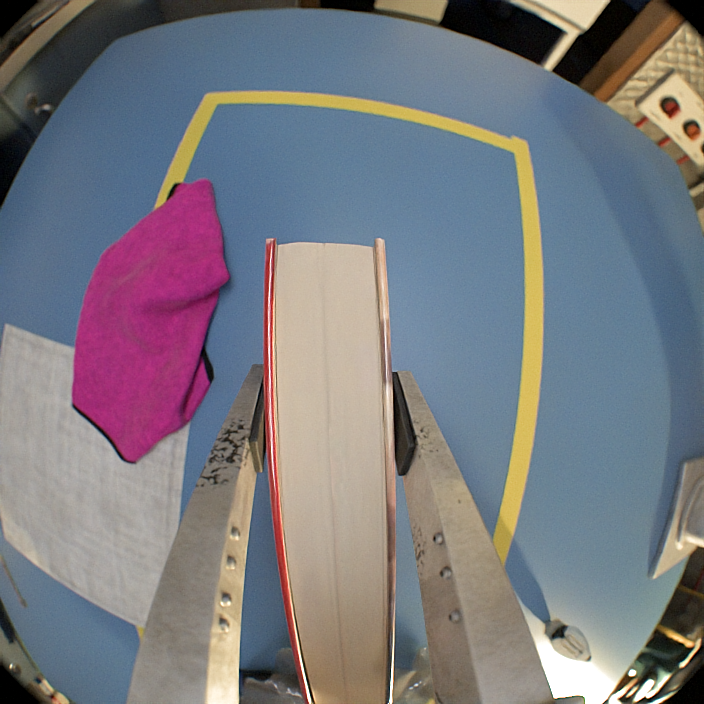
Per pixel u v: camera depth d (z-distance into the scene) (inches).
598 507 10.00
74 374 8.10
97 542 7.97
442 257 10.35
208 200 9.15
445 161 10.87
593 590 9.58
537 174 11.36
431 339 9.99
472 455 9.72
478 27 40.55
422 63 11.65
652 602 9.82
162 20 18.38
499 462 9.79
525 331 10.37
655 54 12.01
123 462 8.53
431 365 9.90
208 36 10.90
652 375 10.99
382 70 11.30
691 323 11.91
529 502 9.74
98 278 8.44
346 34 11.55
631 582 9.81
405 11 38.29
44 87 9.72
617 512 10.08
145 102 10.06
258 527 8.84
